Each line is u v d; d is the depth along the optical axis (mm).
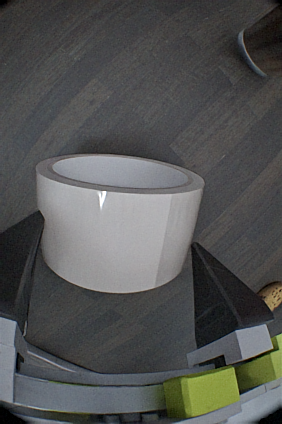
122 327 238
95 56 135
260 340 73
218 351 78
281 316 291
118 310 226
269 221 207
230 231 204
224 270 107
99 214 82
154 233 89
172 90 151
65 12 114
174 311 237
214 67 146
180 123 162
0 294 50
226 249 211
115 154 165
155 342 259
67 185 81
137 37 132
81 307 219
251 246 215
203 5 121
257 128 169
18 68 128
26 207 171
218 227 200
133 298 221
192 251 123
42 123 149
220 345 79
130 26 127
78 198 81
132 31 129
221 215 196
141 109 155
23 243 74
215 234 203
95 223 83
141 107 154
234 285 97
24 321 63
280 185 193
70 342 244
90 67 138
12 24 109
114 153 165
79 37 126
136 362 278
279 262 233
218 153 174
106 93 147
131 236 86
